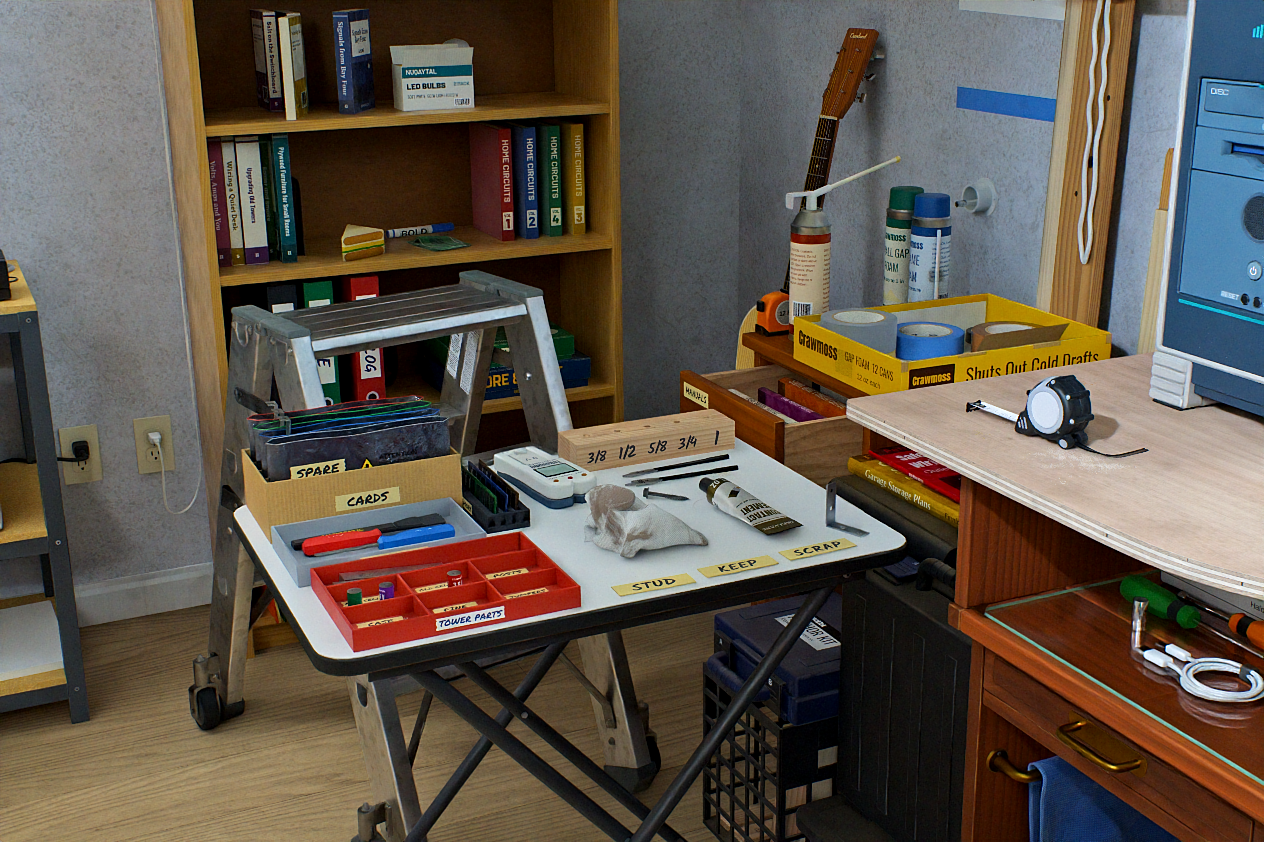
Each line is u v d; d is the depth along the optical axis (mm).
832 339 2295
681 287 3437
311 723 2667
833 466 2302
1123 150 2331
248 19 2871
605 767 2445
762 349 2515
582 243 2980
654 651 2919
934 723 1887
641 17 3225
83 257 2879
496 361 2542
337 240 3015
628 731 2379
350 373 2908
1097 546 1592
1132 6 2211
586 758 2036
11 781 2499
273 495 1683
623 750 2399
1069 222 2350
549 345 2385
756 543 1687
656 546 1651
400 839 2172
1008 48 2539
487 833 2335
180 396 3024
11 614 2862
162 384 3003
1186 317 1525
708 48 3310
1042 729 1497
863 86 2935
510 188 2967
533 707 2712
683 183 3370
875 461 2207
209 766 2534
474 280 2485
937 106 2734
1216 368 1496
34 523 2596
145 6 2809
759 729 2350
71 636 2633
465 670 1920
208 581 3137
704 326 3489
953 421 1520
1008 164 2578
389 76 3011
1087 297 2330
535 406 2414
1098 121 2241
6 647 2730
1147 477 1360
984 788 1616
